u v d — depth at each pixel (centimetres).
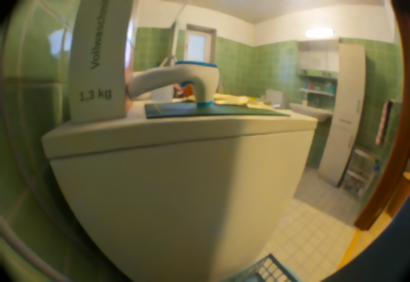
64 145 10.8
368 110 96.6
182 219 22.4
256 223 35.8
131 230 18.7
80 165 12.4
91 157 12.9
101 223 15.9
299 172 36.4
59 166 11.0
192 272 34.1
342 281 7.5
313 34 132.8
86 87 13.0
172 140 16.8
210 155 19.9
